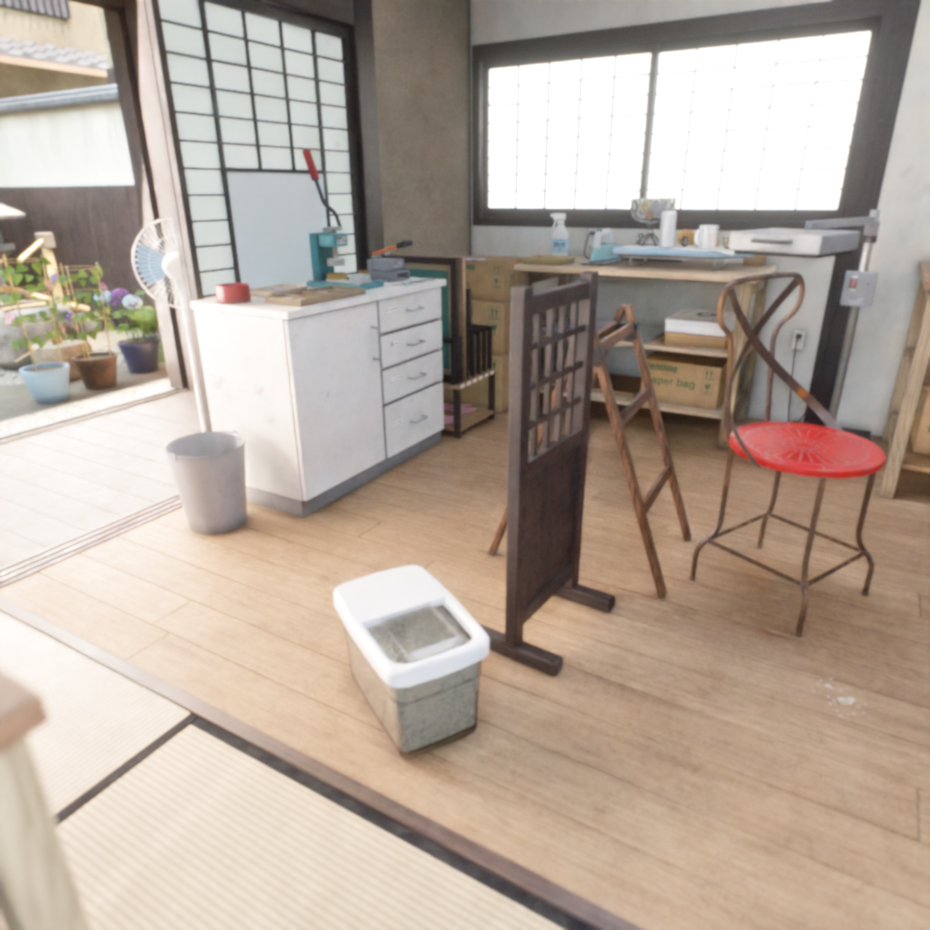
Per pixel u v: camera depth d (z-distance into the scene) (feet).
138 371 14.332
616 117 11.039
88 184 18.057
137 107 11.408
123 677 5.378
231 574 6.812
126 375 14.260
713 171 10.684
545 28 10.985
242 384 7.720
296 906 3.646
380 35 9.752
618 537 7.488
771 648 5.663
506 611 5.403
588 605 6.226
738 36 9.860
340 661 5.543
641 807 4.213
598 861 3.877
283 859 3.903
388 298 8.462
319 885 3.756
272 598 6.407
